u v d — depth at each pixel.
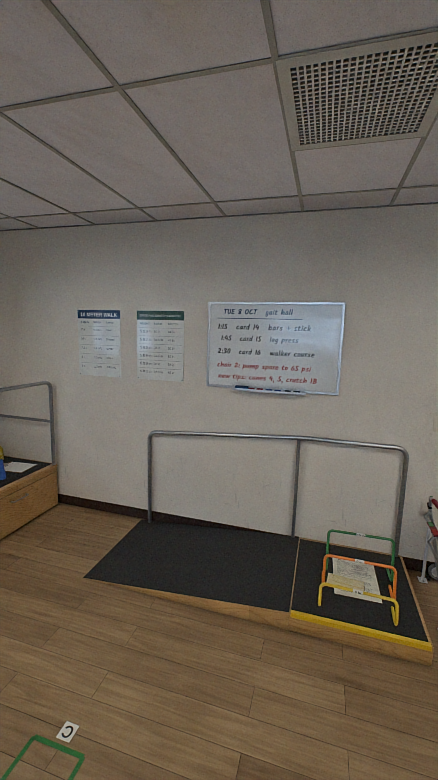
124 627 2.163
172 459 3.252
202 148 1.794
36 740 1.557
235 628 2.181
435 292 2.488
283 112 1.475
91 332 3.307
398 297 2.557
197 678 1.858
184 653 2.001
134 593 2.446
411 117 1.483
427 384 2.580
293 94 1.363
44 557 2.801
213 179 2.153
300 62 1.200
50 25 1.092
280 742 1.578
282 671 1.911
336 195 2.338
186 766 1.480
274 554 2.748
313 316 2.726
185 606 2.344
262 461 3.012
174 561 2.724
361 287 2.616
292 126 1.568
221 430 3.079
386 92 1.343
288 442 2.927
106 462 3.461
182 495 3.273
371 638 2.038
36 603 2.331
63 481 3.642
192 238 2.923
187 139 1.715
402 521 2.758
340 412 2.778
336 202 2.460
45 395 3.559
